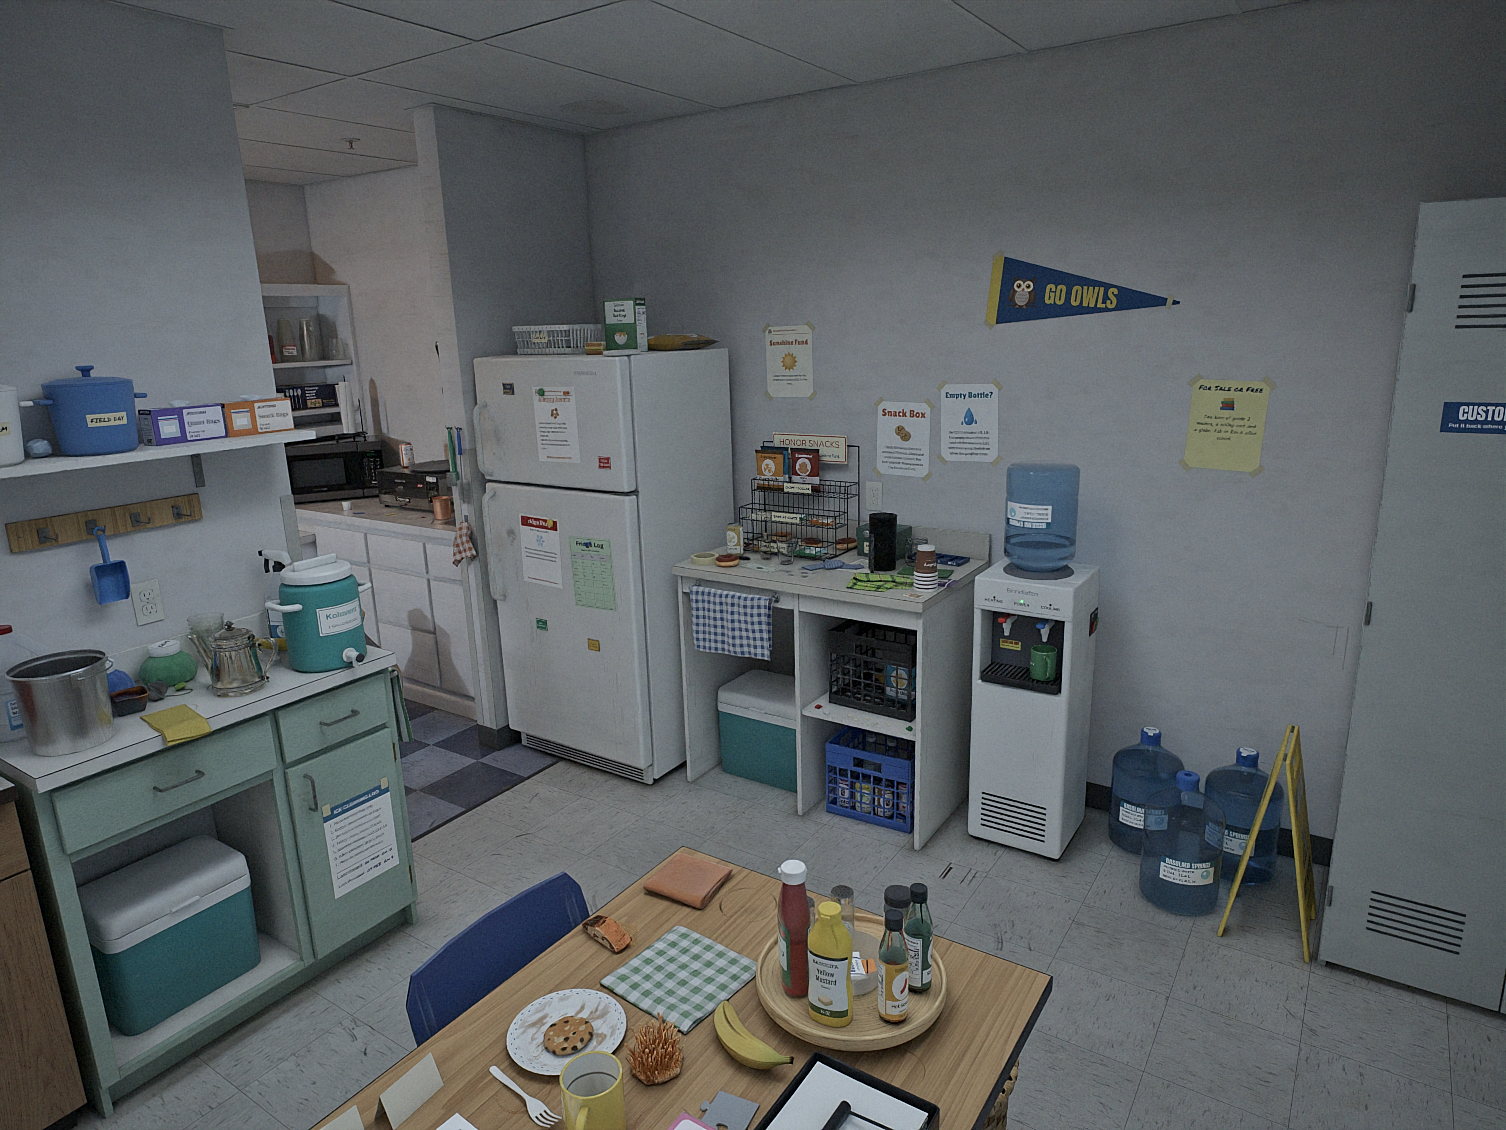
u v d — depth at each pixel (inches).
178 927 94.24
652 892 70.59
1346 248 106.07
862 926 63.85
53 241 89.83
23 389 89.17
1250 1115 84.47
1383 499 90.07
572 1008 58.81
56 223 89.87
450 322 145.27
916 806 126.37
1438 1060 89.89
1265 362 112.91
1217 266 113.52
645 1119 50.50
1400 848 95.76
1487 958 93.59
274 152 169.59
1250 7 104.48
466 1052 55.57
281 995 103.42
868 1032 54.39
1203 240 113.74
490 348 150.87
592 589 142.02
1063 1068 90.37
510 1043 55.38
